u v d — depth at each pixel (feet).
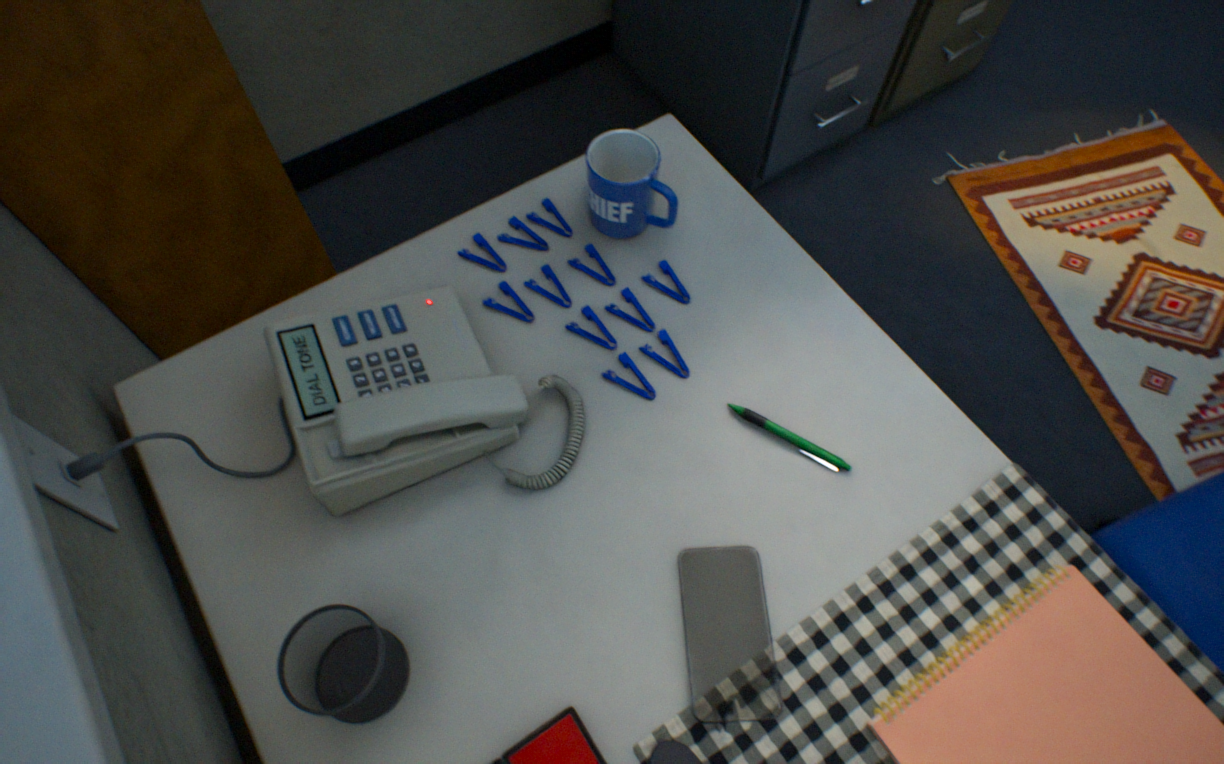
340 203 6.183
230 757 2.097
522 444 2.540
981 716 2.115
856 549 2.377
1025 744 2.084
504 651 2.231
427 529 2.402
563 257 2.903
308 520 2.415
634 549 2.375
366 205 6.174
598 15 6.640
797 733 2.127
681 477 2.487
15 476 1.567
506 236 2.950
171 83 2.858
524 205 3.023
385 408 2.222
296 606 2.289
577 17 6.523
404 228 6.065
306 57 5.396
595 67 6.944
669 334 2.743
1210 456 5.157
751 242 2.940
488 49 6.245
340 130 6.020
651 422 2.579
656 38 6.282
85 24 2.550
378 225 6.078
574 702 2.167
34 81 2.591
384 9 5.458
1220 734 2.099
